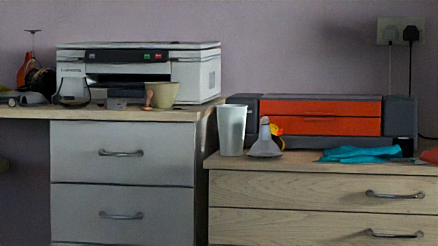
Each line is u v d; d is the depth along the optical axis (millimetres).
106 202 3258
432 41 3595
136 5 3810
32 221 3976
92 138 3249
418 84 3619
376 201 2990
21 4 3905
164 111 3186
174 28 3787
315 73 3692
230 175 3075
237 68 3751
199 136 3247
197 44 3343
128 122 3219
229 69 3758
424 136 3631
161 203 3220
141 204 3234
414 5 3597
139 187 3231
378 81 3647
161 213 3223
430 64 3604
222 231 3096
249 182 3065
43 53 3904
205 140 3345
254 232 3075
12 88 3944
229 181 3078
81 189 3272
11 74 3940
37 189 3960
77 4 3858
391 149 3088
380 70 3642
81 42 3600
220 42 3671
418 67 3613
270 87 3731
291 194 3041
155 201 3224
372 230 2998
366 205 2997
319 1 3666
